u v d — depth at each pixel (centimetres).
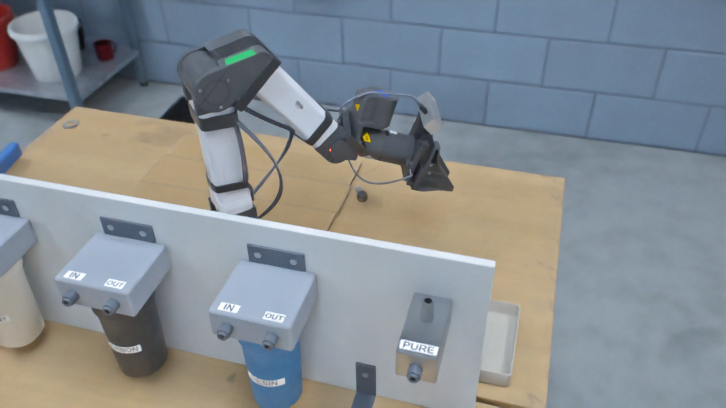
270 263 89.3
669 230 251.7
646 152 292.2
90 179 146.1
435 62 299.7
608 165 285.1
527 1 272.5
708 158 287.8
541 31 278.2
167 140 157.9
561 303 223.7
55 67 303.8
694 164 284.5
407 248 82.1
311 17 303.5
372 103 112.8
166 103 332.9
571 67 283.8
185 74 96.7
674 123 286.3
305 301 85.4
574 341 211.0
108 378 104.6
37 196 95.0
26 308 103.6
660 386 197.5
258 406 100.1
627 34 269.4
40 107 331.5
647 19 263.9
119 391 102.7
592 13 268.3
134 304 88.0
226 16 315.5
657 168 282.8
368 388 100.0
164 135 159.6
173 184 142.9
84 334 111.7
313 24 305.3
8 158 146.4
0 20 304.7
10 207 97.6
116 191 142.5
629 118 290.5
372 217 134.3
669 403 193.0
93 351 108.8
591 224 255.1
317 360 100.0
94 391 102.8
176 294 99.9
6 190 96.1
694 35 262.8
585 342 210.6
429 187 123.0
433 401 98.1
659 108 284.2
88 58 328.0
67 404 101.1
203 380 103.9
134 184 144.4
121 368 100.7
